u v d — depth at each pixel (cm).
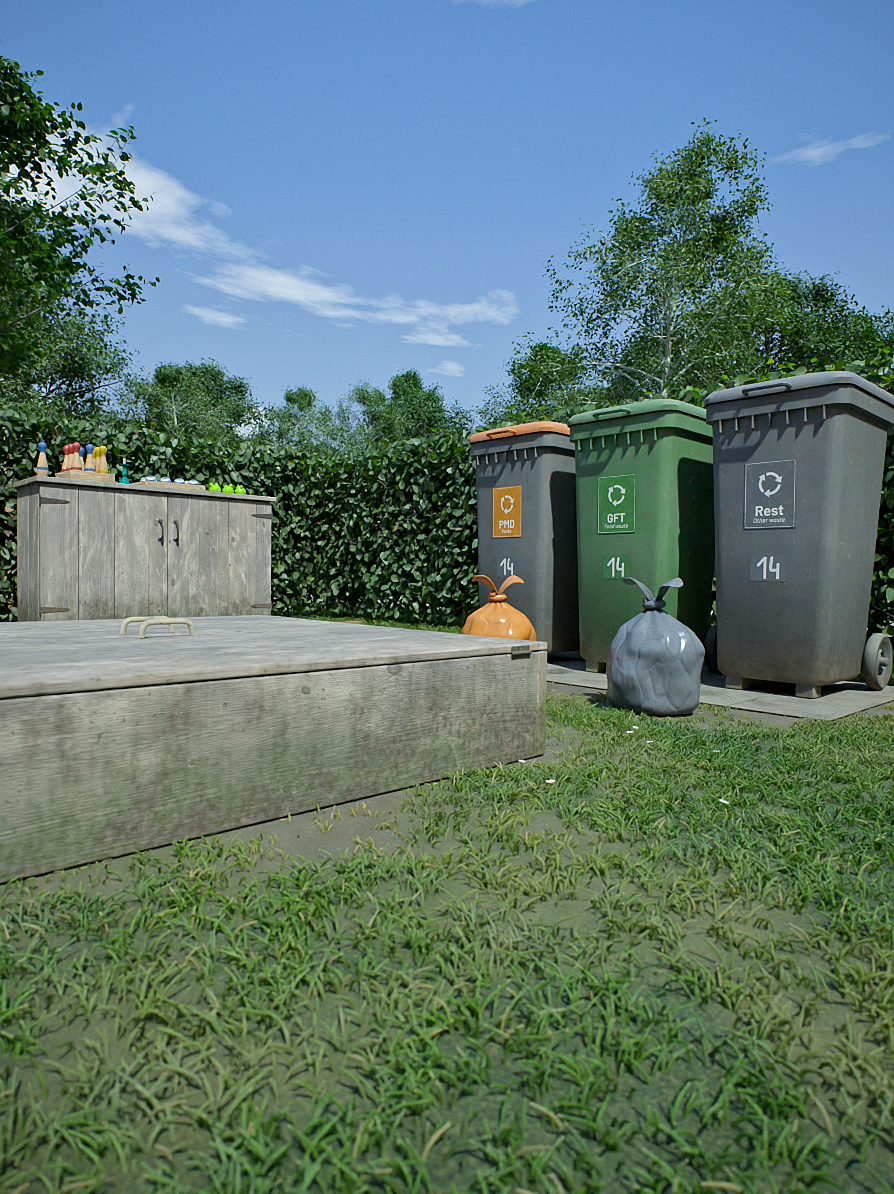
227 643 147.3
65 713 94.8
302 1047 60.7
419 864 98.6
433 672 138.3
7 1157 46.5
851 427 234.2
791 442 239.8
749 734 179.7
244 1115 50.3
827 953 75.4
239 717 111.6
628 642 211.9
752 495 249.5
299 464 591.9
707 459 289.1
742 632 253.8
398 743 133.1
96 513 418.3
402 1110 53.1
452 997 64.5
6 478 445.2
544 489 315.5
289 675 117.4
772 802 128.8
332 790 123.7
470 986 68.9
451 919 79.7
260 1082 53.9
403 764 134.1
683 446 276.1
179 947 75.6
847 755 163.2
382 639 161.5
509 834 109.0
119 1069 55.5
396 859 97.7
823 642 235.9
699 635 295.3
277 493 613.3
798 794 130.8
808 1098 54.2
